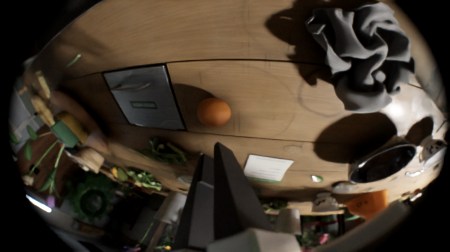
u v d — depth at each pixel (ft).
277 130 0.865
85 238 5.595
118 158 1.861
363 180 0.840
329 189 1.342
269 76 0.641
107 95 0.938
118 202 11.332
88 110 1.153
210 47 0.593
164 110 0.933
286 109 0.748
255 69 0.631
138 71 0.747
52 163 5.772
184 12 0.487
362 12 0.289
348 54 0.393
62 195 5.781
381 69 0.447
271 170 1.188
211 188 0.268
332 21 0.352
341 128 0.754
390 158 0.757
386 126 0.656
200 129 0.991
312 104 0.693
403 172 0.937
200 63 0.657
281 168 1.140
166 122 1.016
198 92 0.779
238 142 1.012
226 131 0.955
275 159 1.063
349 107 0.509
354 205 1.466
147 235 10.120
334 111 0.689
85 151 1.833
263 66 0.613
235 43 0.562
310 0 0.363
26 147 0.589
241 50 0.580
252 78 0.665
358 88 0.460
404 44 0.268
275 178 1.283
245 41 0.548
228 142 1.032
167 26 0.541
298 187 1.392
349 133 0.765
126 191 10.777
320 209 1.400
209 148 1.131
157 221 11.636
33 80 1.068
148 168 1.794
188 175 1.630
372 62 0.377
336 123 0.738
